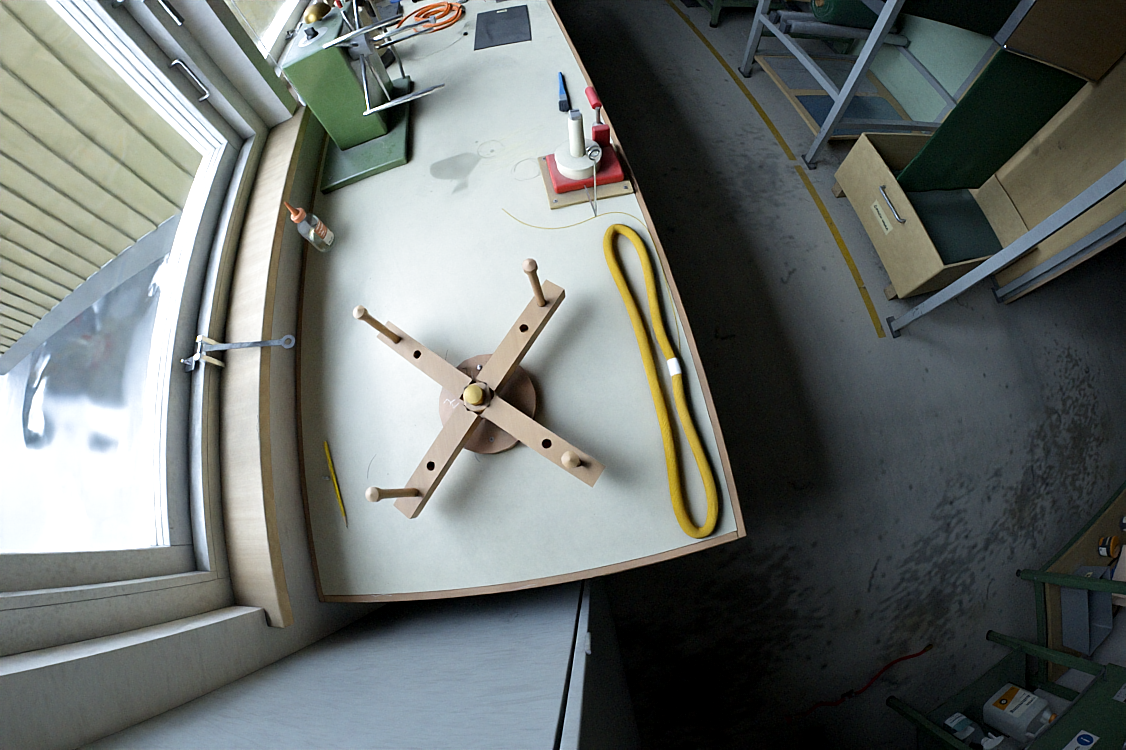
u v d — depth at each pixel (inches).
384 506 21.96
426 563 20.81
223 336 21.16
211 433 18.59
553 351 23.90
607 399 22.80
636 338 23.70
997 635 36.11
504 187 27.89
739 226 65.15
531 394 22.53
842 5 49.02
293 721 9.20
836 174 62.58
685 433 21.51
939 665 38.72
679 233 65.53
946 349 54.99
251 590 16.25
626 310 24.27
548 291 22.36
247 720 8.62
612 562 20.14
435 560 20.83
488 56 33.75
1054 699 24.43
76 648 6.08
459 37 35.73
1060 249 38.88
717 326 60.22
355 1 21.48
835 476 51.68
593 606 23.82
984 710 28.03
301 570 20.20
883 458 51.38
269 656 14.72
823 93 67.22
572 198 26.68
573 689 11.79
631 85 78.25
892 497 49.35
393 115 30.94
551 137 29.09
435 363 21.70
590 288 24.88
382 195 28.97
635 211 26.33
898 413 53.07
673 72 79.14
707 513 20.11
